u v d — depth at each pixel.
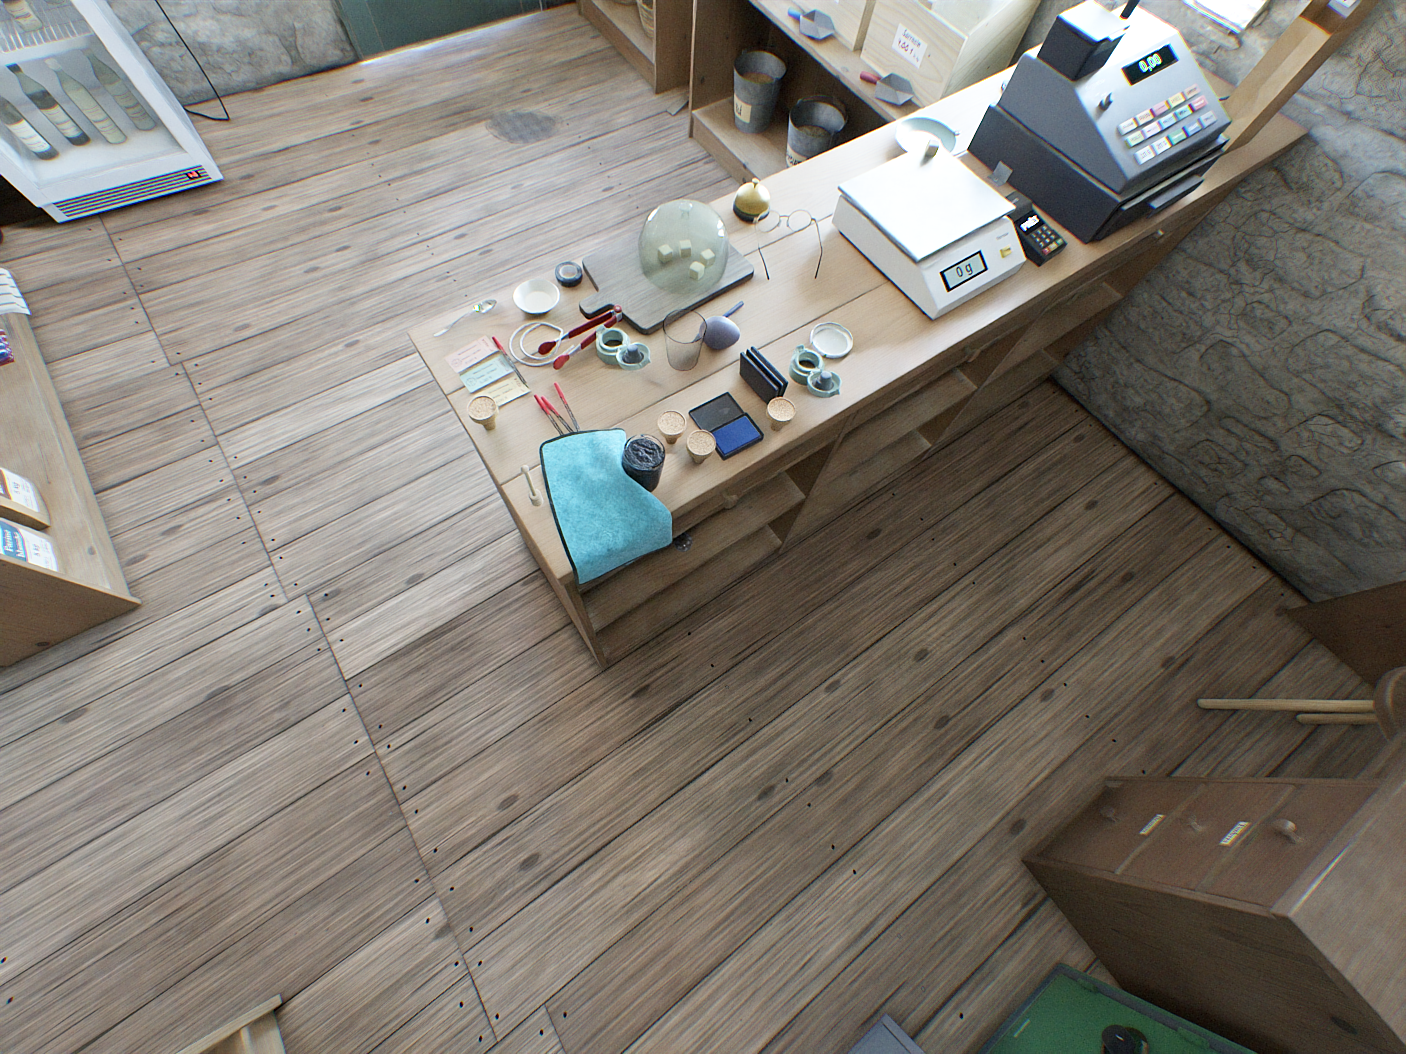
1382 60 1.331
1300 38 1.237
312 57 2.782
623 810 1.603
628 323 1.114
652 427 1.023
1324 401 1.691
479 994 1.426
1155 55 1.224
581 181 2.640
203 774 1.590
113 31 2.001
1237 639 1.904
